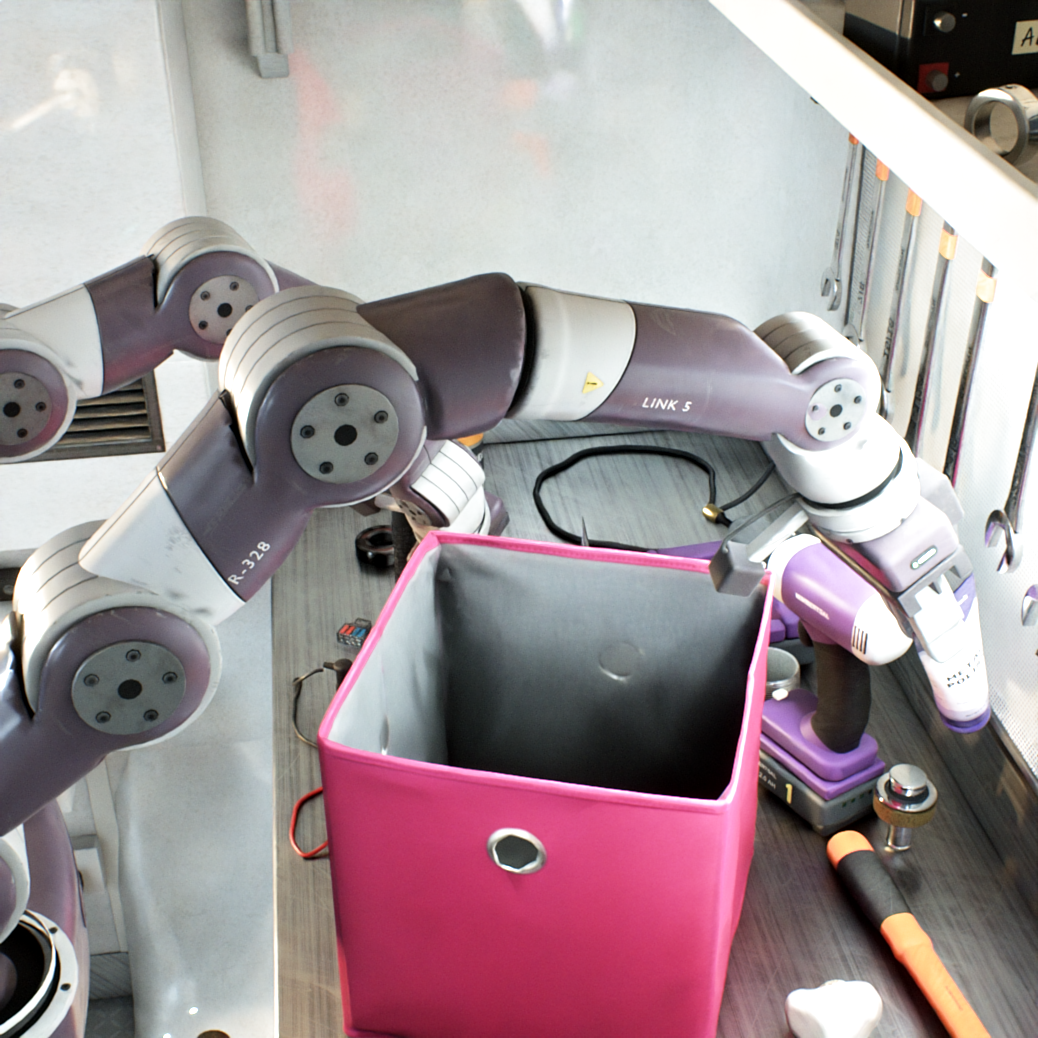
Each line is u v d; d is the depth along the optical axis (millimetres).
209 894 2253
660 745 1285
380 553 1710
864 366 839
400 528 1601
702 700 1254
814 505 912
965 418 1200
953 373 1360
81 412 1576
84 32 1384
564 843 1002
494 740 1325
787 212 1809
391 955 1098
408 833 1030
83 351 1094
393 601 1160
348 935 1100
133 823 2199
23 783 767
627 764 1306
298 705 1506
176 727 785
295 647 1588
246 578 764
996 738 1306
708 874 991
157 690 762
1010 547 1128
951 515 937
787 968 1212
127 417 1589
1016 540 1124
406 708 1202
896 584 900
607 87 1768
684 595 1212
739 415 824
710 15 1742
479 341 750
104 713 757
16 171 1437
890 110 915
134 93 1417
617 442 1957
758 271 1893
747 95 1792
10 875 790
